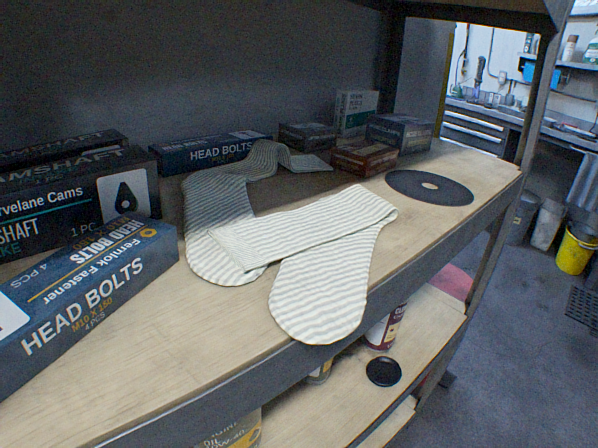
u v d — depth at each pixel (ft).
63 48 1.136
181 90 1.622
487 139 6.782
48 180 0.736
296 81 2.112
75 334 0.529
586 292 5.503
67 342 0.512
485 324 4.825
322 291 0.735
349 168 1.478
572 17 5.957
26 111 1.130
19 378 0.420
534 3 1.412
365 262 0.848
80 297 0.533
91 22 1.169
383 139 1.865
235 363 0.560
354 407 1.715
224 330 0.628
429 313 2.460
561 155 7.049
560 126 5.719
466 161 1.902
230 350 0.585
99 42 1.234
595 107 6.023
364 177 1.441
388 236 1.009
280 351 0.600
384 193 1.314
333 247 0.902
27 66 1.065
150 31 1.374
